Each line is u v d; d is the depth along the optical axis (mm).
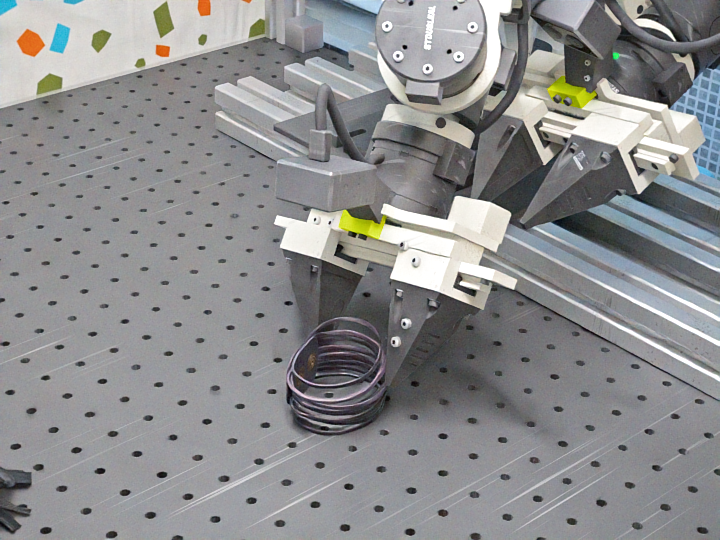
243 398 872
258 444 832
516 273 988
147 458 818
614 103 897
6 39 1224
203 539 758
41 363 900
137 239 1046
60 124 1221
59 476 801
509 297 988
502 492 800
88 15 1271
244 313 959
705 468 825
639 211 1020
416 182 847
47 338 925
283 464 816
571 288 953
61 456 817
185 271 1007
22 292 975
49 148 1178
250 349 921
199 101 1274
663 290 923
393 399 876
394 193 848
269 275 1005
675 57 919
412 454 834
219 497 789
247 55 1375
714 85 2404
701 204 1039
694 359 896
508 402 877
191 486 796
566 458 829
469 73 795
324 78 1223
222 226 1067
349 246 890
